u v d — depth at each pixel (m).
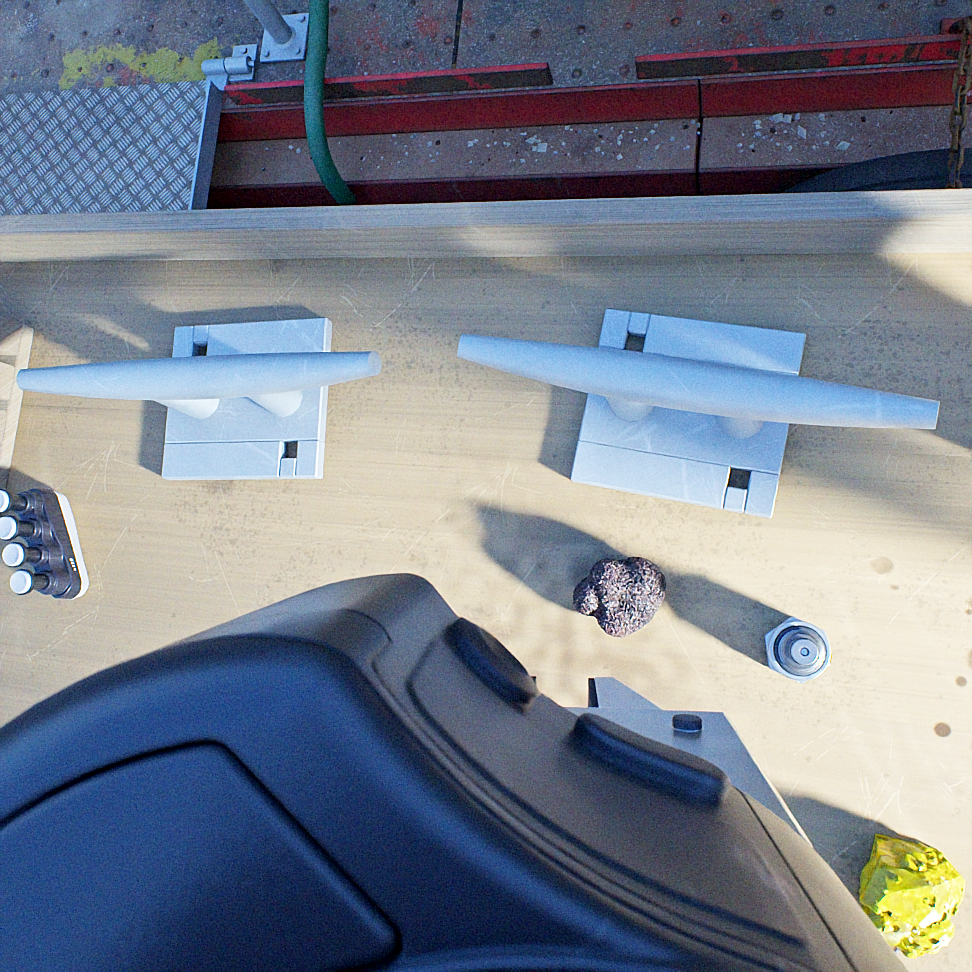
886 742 0.488
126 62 1.740
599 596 0.511
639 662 0.529
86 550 0.642
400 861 0.058
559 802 0.071
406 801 0.058
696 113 1.507
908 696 0.489
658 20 1.459
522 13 1.527
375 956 0.058
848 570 0.507
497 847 0.058
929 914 0.436
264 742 0.058
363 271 0.619
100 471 0.650
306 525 0.600
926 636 0.491
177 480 0.631
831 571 0.509
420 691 0.069
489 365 0.504
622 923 0.057
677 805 0.086
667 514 0.538
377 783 0.058
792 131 1.473
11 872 0.059
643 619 0.513
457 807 0.058
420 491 0.582
